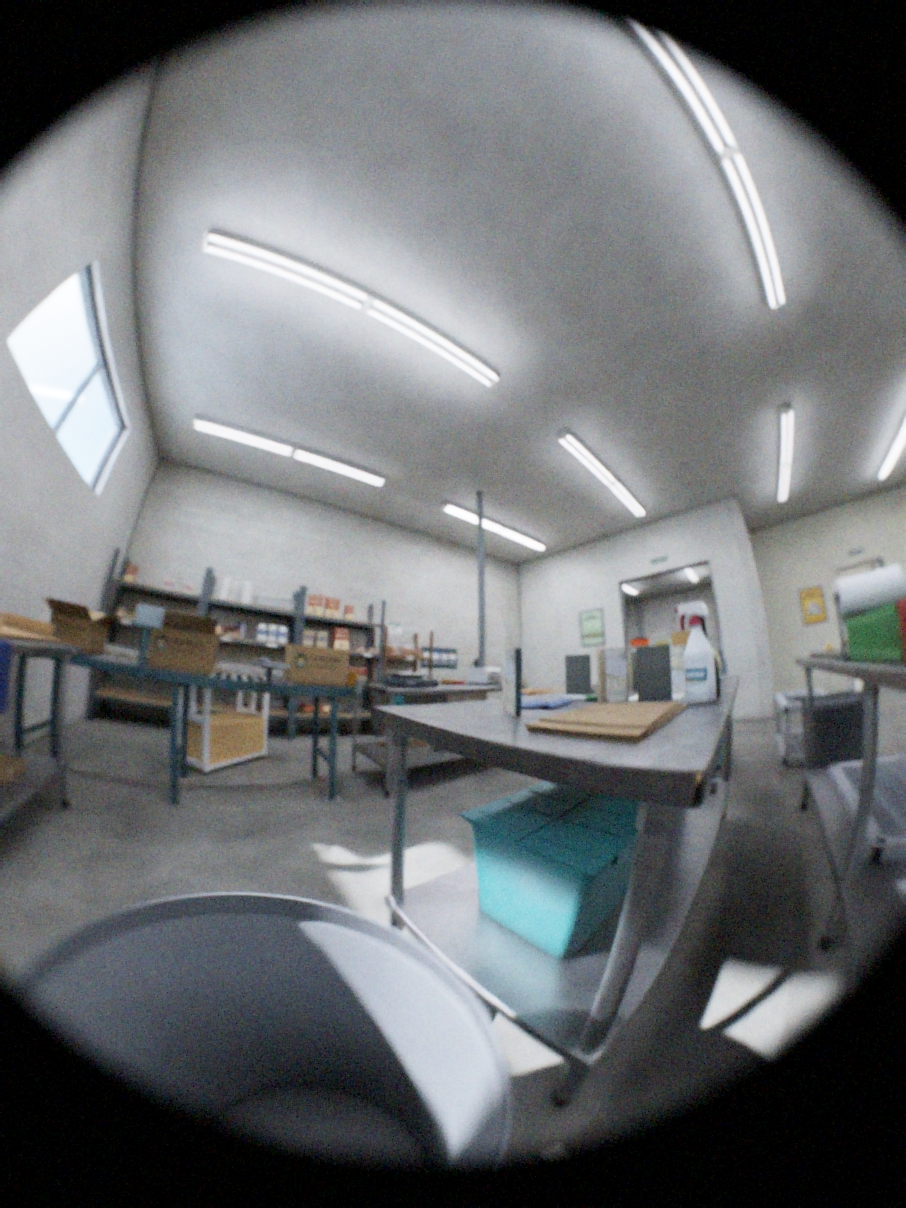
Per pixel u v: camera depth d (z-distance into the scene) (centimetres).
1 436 57.6
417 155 71.2
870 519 213.4
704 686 55.7
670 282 116.1
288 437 302.9
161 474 307.4
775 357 129.6
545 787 82.0
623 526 473.8
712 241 77.5
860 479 196.3
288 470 363.3
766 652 267.8
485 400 255.2
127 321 122.6
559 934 37.9
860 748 60.0
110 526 217.3
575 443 286.0
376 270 141.0
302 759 245.5
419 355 210.8
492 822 61.8
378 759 202.4
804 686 293.4
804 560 325.9
